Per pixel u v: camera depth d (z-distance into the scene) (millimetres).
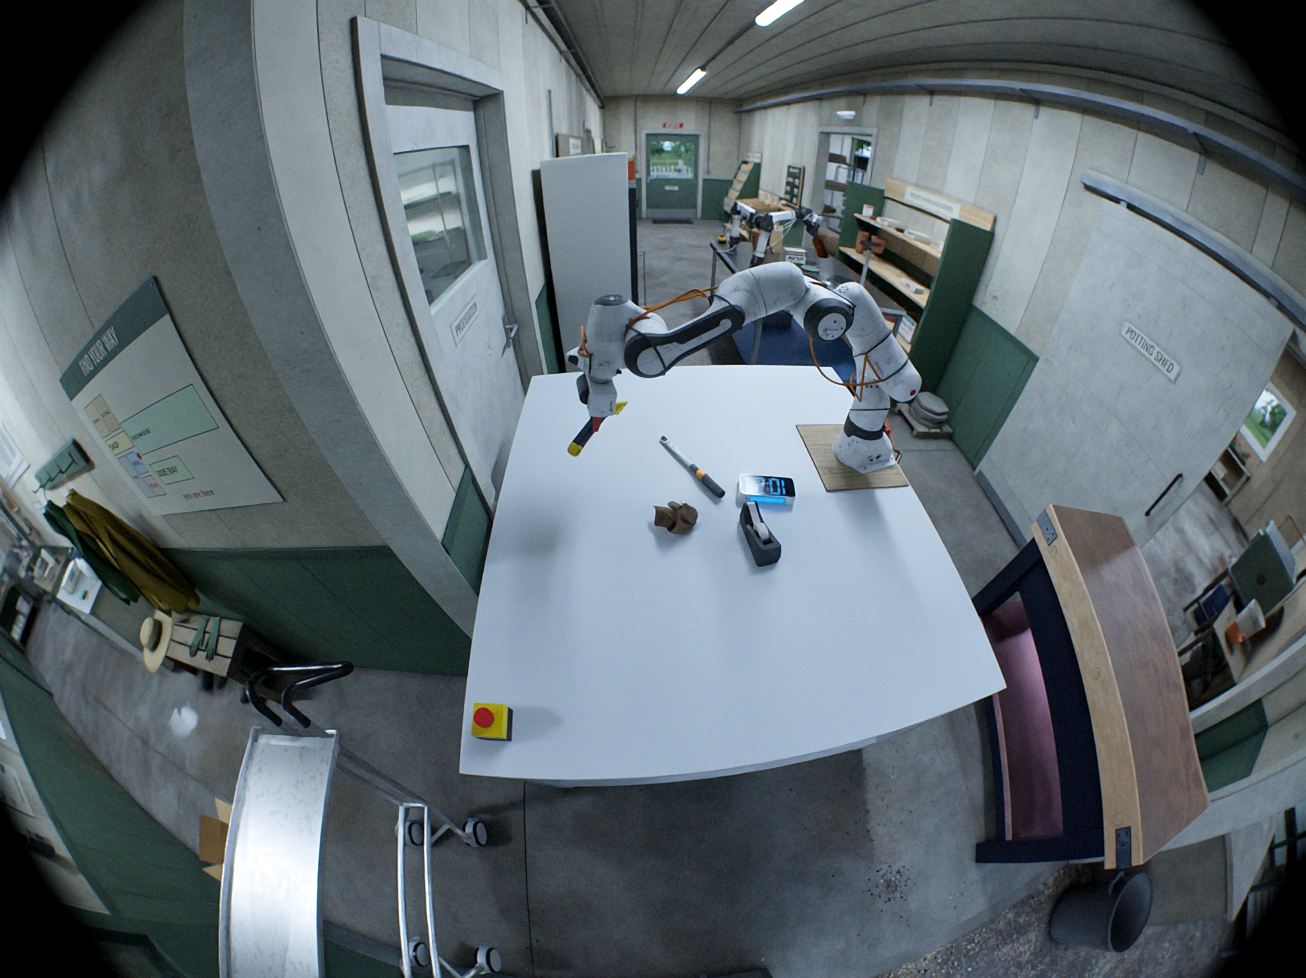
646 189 7566
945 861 1000
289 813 464
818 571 965
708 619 884
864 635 846
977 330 2292
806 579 951
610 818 1249
